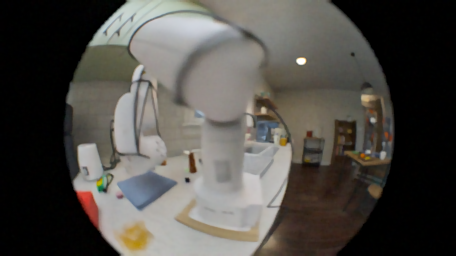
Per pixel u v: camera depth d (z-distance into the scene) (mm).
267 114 1378
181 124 572
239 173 148
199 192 140
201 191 144
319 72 1164
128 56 126
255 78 54
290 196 1059
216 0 260
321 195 782
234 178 141
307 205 732
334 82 1188
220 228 111
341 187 645
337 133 1423
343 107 1338
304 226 419
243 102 67
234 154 139
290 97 2554
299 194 1036
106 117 195
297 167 2089
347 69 517
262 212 157
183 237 78
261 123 1203
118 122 89
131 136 101
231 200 124
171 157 529
